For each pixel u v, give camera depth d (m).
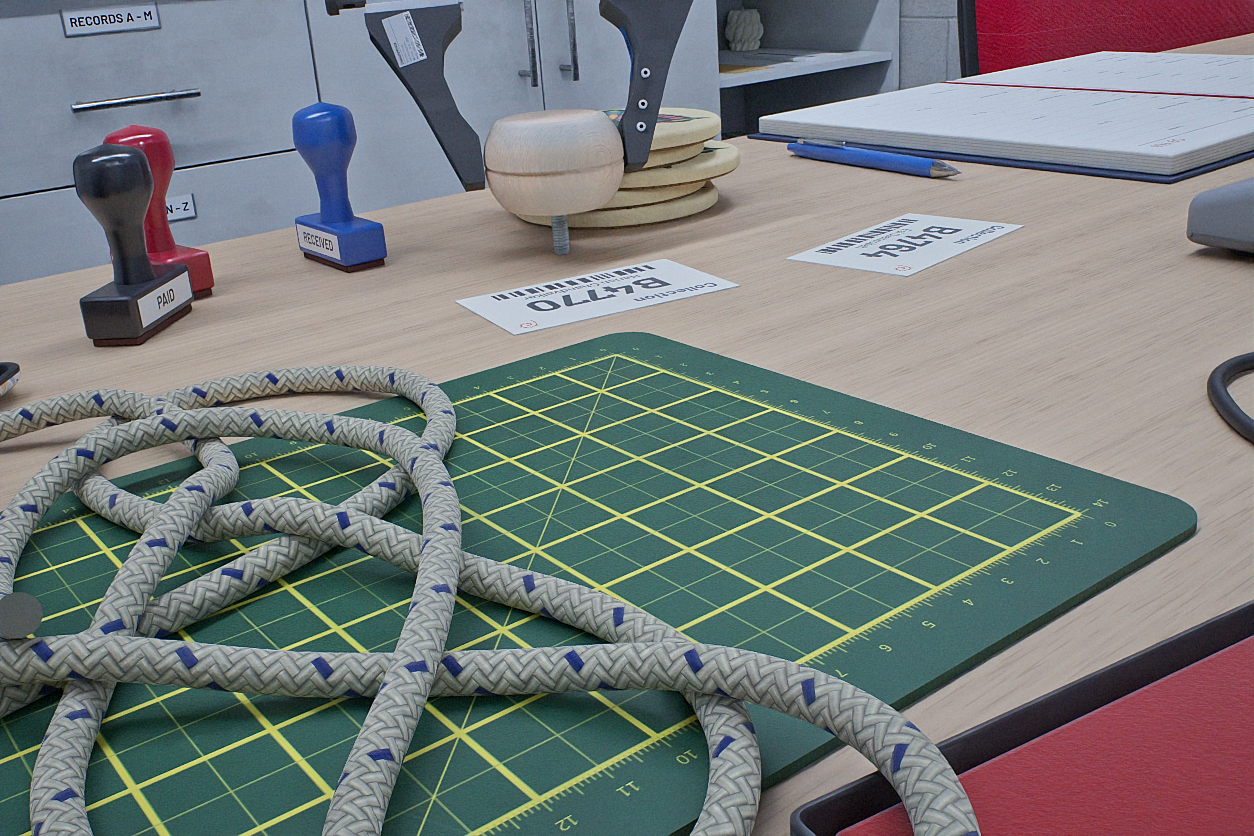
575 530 0.302
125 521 0.313
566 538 0.298
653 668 0.220
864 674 0.236
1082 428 0.346
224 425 0.349
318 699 0.240
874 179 0.694
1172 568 0.271
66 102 1.632
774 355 0.422
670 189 0.625
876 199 0.645
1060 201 0.612
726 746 0.204
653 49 0.559
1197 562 0.272
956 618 0.253
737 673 0.210
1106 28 1.200
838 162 0.745
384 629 0.264
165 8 1.681
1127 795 0.182
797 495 0.312
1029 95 0.864
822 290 0.493
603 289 0.514
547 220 0.630
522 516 0.311
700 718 0.218
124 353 0.475
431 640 0.228
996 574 0.268
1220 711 0.199
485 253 0.590
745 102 3.010
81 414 0.382
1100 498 0.299
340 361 0.448
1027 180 0.664
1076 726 0.198
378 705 0.211
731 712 0.213
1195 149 0.647
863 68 2.703
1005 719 0.198
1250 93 0.806
